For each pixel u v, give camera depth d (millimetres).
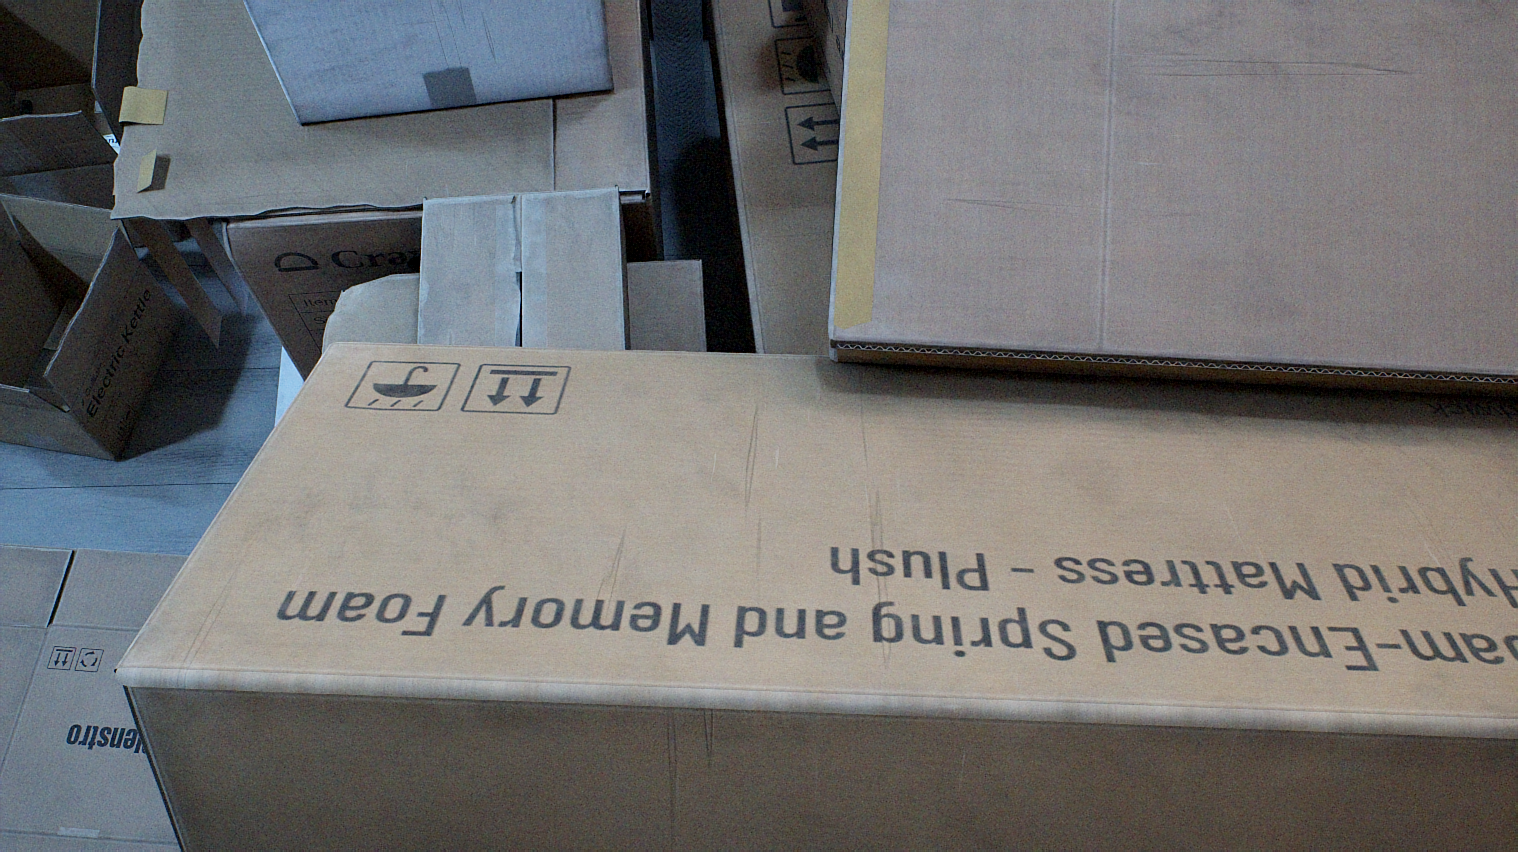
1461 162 899
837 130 1509
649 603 744
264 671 696
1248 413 924
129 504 1774
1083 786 705
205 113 1417
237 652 709
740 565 775
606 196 1342
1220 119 913
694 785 720
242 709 702
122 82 1817
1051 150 920
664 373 963
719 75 1587
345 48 1321
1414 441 894
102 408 1742
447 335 1265
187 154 1391
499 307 1280
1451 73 905
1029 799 713
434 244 1313
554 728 699
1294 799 702
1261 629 731
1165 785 701
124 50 1841
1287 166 906
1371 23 912
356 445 882
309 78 1349
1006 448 883
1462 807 700
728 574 768
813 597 752
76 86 2098
